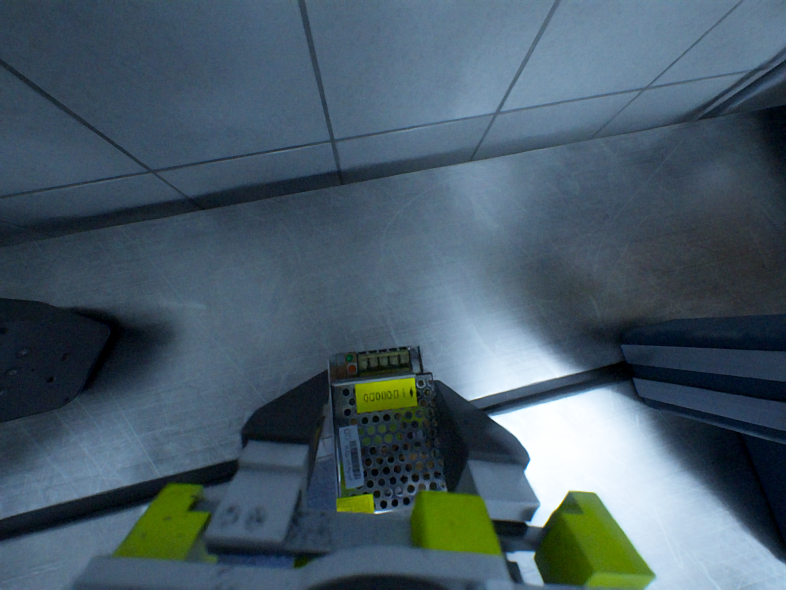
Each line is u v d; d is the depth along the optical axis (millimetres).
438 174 325
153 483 268
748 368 197
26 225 309
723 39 270
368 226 310
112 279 288
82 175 258
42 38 156
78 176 258
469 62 232
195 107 217
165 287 289
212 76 197
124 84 189
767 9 247
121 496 265
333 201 314
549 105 309
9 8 142
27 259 288
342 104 245
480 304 300
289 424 99
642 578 74
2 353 198
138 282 289
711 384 224
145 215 340
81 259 290
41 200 277
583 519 86
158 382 272
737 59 302
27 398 223
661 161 342
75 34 158
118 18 155
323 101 239
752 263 323
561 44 235
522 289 305
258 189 340
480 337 294
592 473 275
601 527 84
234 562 249
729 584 263
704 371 224
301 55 197
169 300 287
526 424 280
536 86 275
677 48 268
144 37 166
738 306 313
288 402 114
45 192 269
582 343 298
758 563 267
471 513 78
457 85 253
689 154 345
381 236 309
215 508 89
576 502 91
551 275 309
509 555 259
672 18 234
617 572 74
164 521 81
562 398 287
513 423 280
